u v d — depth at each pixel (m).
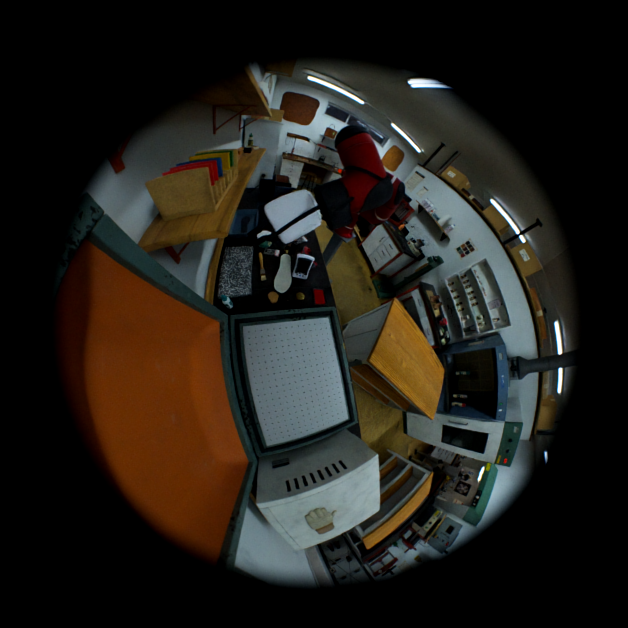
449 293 1.343
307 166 2.099
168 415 0.105
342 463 0.294
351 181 0.153
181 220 0.139
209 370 0.257
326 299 0.703
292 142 1.369
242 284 0.541
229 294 0.507
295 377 0.401
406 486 0.688
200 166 0.086
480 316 0.886
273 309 0.585
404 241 1.560
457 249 1.064
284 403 0.363
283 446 0.311
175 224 0.132
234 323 0.384
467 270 1.008
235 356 0.358
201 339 0.261
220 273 0.513
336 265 2.026
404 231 1.804
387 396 1.031
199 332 0.258
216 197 0.157
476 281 0.919
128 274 0.053
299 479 0.241
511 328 0.522
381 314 0.970
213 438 0.187
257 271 0.607
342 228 0.909
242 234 0.600
